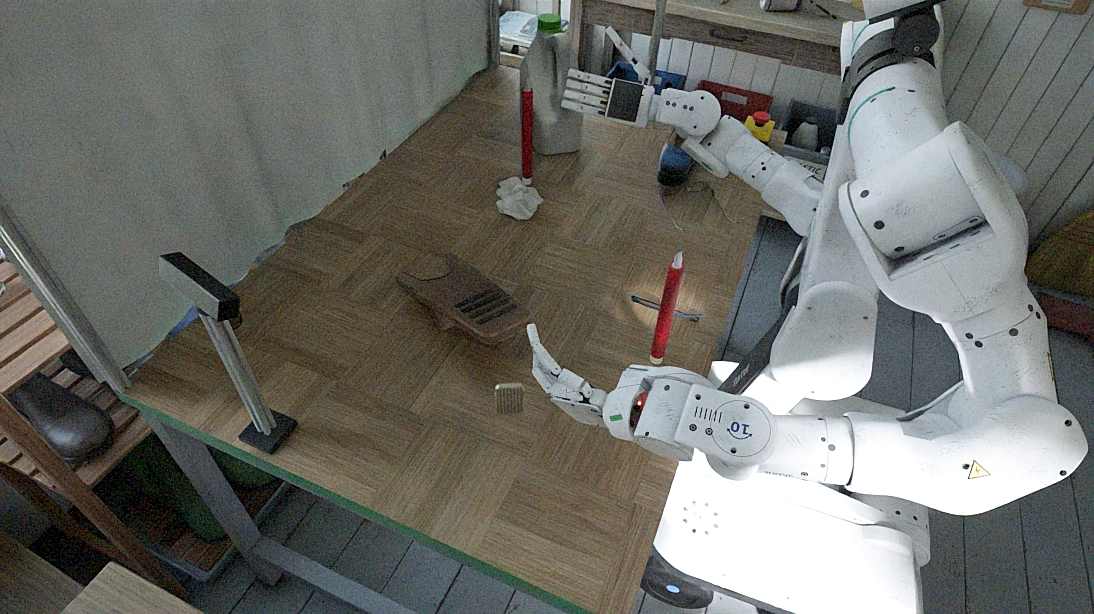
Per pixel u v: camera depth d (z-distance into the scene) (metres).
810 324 1.006
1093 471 1.864
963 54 2.251
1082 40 2.090
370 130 1.421
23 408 1.200
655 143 1.588
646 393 0.838
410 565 1.598
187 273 0.733
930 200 0.649
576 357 1.083
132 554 1.316
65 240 0.873
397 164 1.480
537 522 0.871
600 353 1.091
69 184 0.856
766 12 2.031
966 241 0.642
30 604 1.276
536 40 1.450
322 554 1.609
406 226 1.318
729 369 1.599
